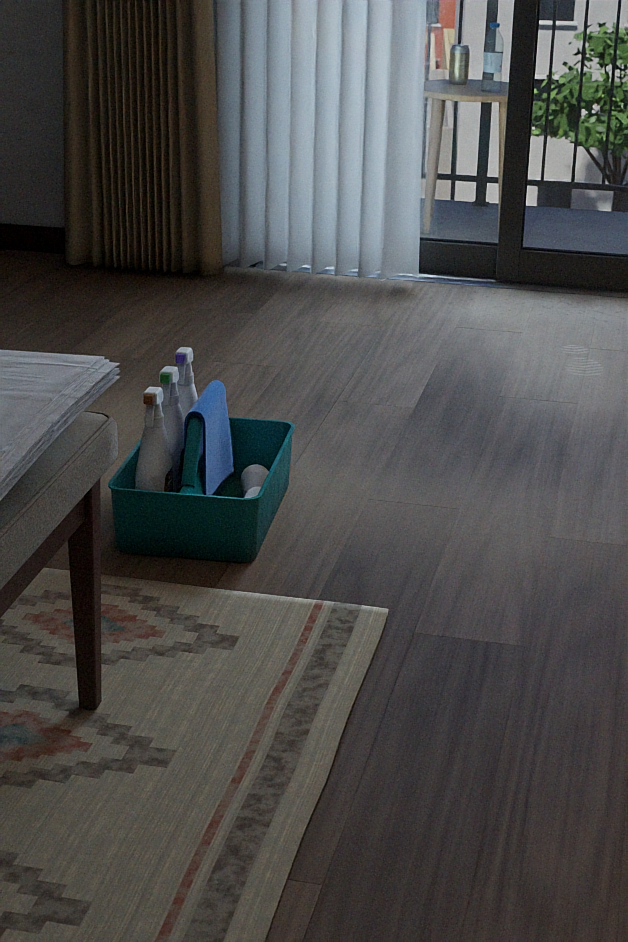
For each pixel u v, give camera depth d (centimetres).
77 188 454.5
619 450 336.9
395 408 358.6
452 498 310.3
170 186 447.7
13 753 220.0
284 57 443.5
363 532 294.1
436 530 295.7
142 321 418.0
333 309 432.7
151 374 377.3
